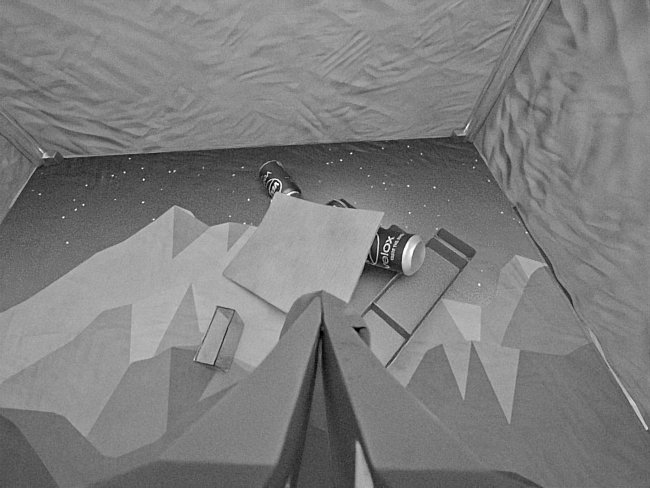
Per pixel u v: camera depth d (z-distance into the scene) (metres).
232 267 0.569
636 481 0.409
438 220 0.666
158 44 0.568
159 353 0.492
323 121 0.756
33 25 0.520
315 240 0.528
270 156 0.775
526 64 0.620
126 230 0.631
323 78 0.661
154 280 0.567
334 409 0.064
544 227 0.612
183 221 0.648
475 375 0.484
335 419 0.063
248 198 0.691
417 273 0.498
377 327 0.445
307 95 0.693
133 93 0.638
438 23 0.590
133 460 0.410
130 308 0.534
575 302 0.554
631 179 0.446
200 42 0.571
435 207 0.688
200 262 0.591
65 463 0.406
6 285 0.554
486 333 0.524
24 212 0.653
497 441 0.433
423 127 0.810
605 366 0.496
